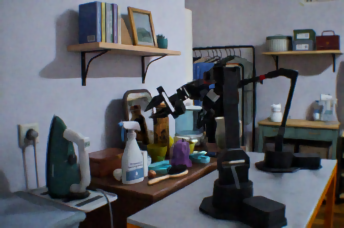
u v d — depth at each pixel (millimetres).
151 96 1732
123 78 1653
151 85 1860
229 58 3548
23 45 1160
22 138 1161
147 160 1383
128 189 1159
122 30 1431
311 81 3463
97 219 1274
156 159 1542
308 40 3162
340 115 3334
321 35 3216
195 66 3440
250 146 3894
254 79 1477
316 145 3209
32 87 1204
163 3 1926
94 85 1484
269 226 860
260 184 1253
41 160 1250
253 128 3554
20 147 1168
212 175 1388
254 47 3761
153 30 1685
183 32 2137
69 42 1347
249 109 3679
